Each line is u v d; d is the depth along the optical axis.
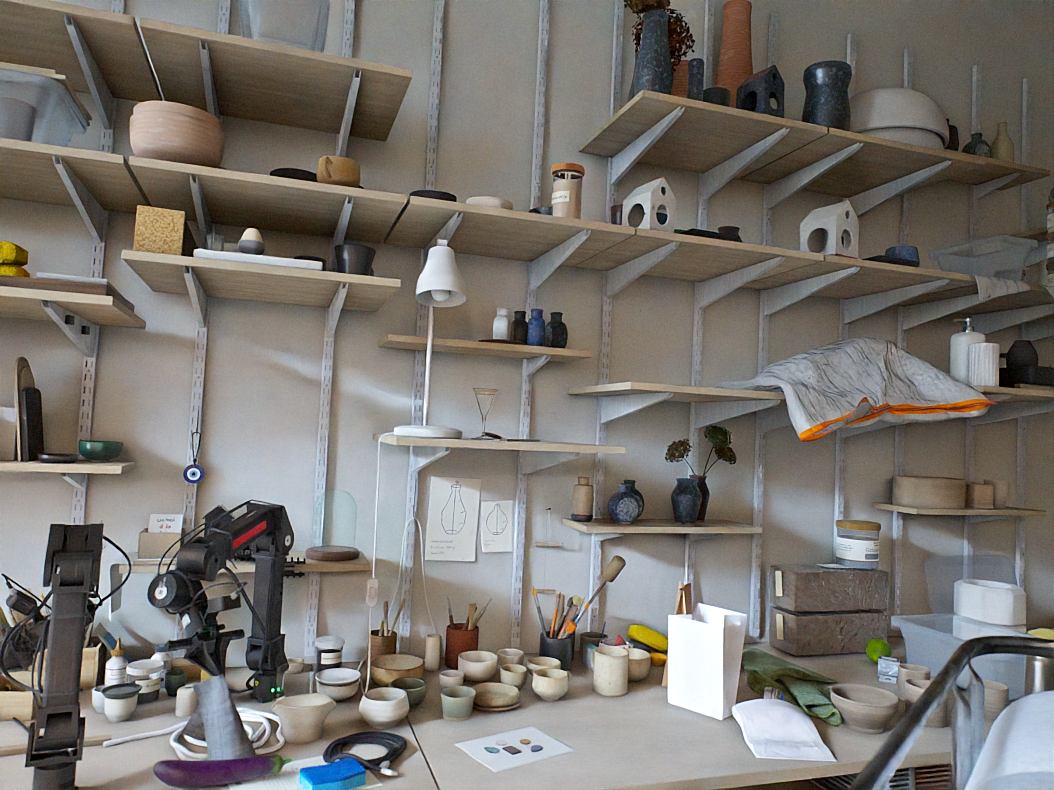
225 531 1.613
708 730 1.729
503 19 2.315
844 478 2.631
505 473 2.269
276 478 2.068
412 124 2.217
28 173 1.665
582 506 2.216
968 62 2.893
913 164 2.326
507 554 2.263
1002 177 2.756
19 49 1.718
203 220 1.815
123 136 1.979
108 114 1.922
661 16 2.012
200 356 2.004
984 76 2.916
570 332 2.349
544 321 2.141
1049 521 2.943
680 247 2.037
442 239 1.950
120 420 1.954
